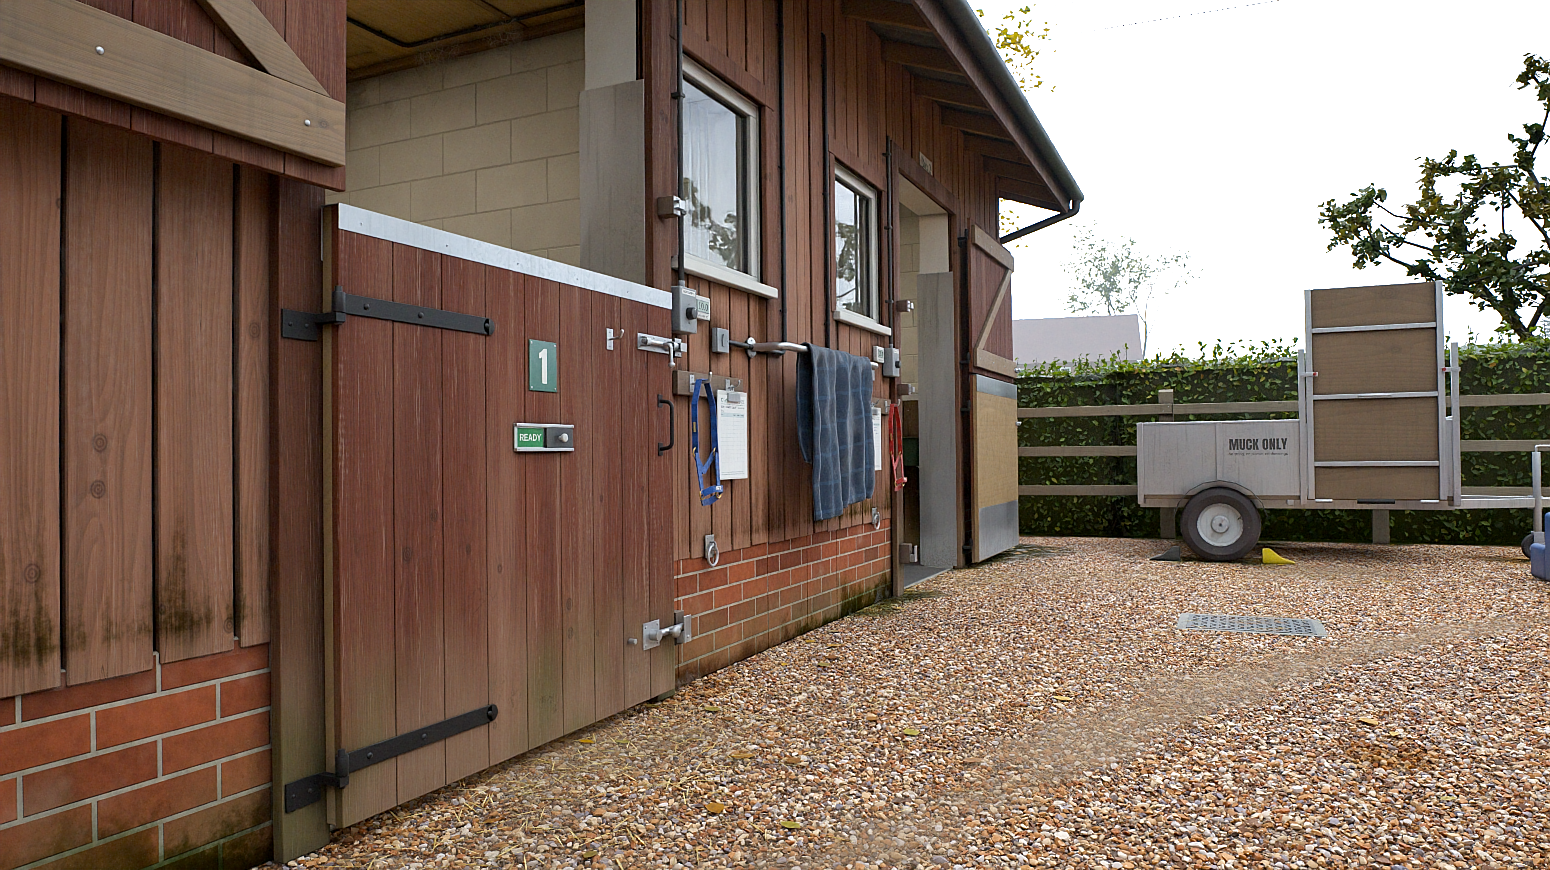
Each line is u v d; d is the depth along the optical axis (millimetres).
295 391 1931
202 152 1678
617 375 2855
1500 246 12040
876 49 5277
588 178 3247
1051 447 8991
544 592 2538
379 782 2036
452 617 2238
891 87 5494
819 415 3938
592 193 3240
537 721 2503
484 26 4765
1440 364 6285
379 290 2059
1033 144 6521
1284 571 6176
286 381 1913
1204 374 8704
